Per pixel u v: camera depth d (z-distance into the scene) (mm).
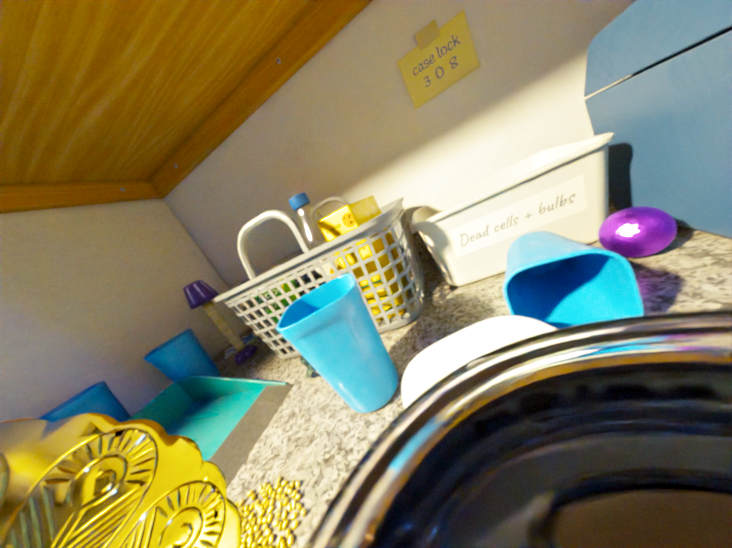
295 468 163
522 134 331
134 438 58
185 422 298
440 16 303
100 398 302
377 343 165
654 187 201
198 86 348
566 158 198
